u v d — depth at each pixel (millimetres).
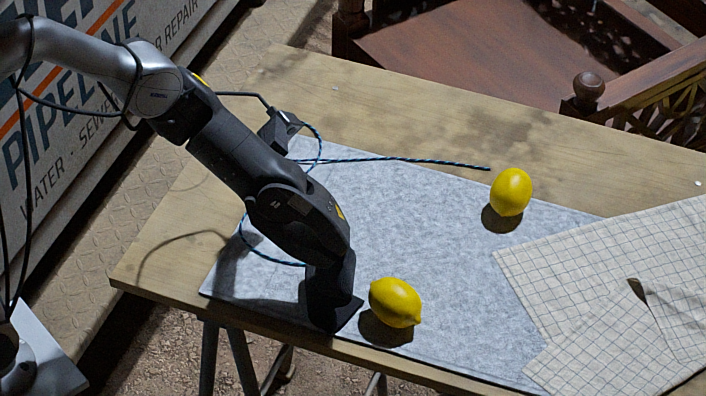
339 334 1329
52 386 1300
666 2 2328
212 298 1368
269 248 1423
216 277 1387
